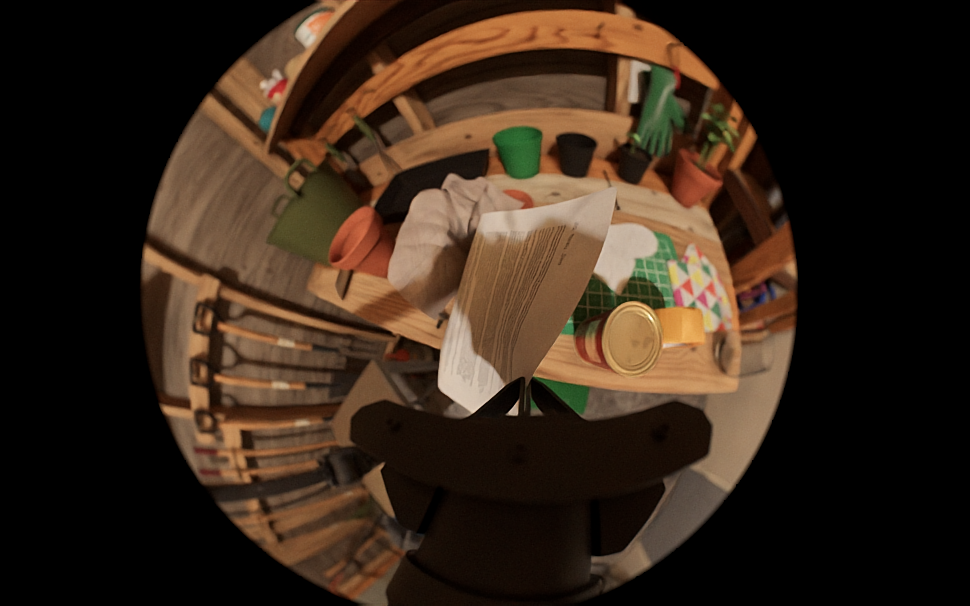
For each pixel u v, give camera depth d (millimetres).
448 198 264
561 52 121
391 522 480
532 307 124
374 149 558
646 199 238
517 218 192
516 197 342
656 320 106
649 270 204
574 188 311
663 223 210
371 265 325
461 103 346
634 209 245
